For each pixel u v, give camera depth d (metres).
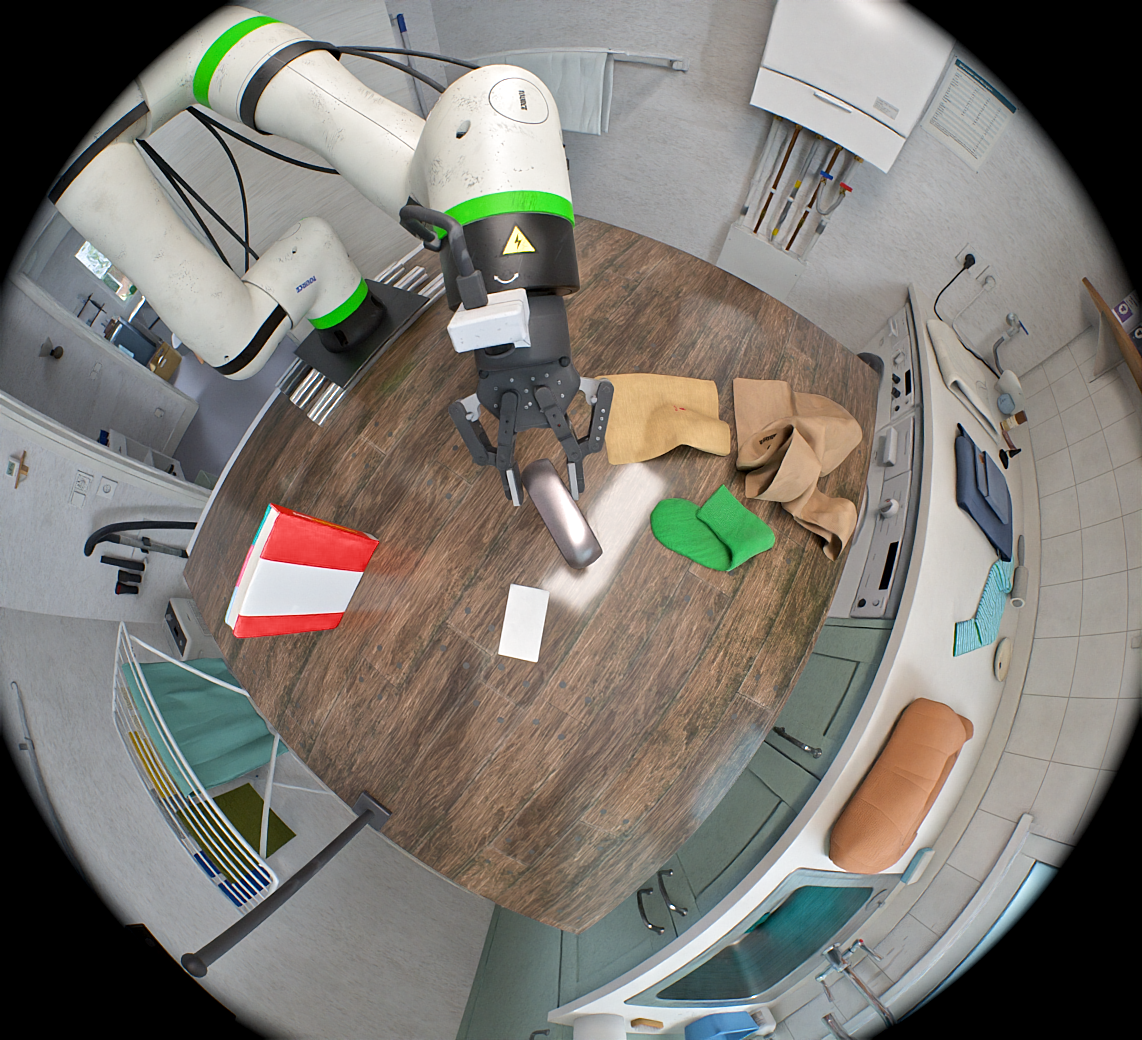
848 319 0.914
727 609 0.426
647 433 0.488
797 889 0.347
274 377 1.628
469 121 0.106
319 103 0.092
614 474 0.478
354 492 0.481
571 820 0.353
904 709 0.309
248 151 0.306
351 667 0.413
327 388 0.503
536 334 0.200
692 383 0.502
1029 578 0.305
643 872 0.319
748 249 0.914
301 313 0.370
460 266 0.119
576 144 0.861
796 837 0.272
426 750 0.382
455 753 0.382
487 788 0.368
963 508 0.375
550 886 0.315
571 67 0.386
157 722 0.327
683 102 0.527
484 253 0.159
